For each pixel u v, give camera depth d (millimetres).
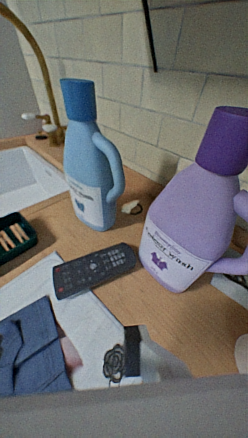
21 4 497
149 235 246
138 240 366
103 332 236
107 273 277
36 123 798
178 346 231
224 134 119
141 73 340
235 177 145
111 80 402
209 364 219
